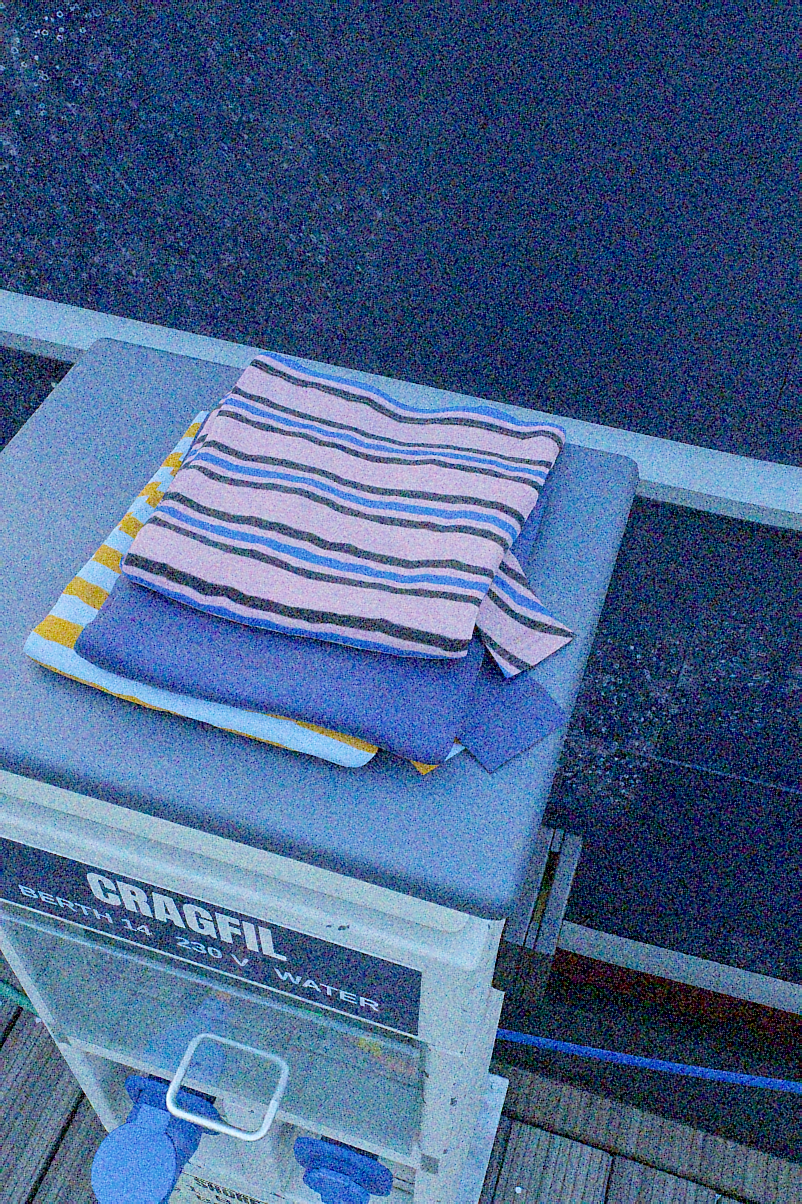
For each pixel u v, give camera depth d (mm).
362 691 562
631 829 1879
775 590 1397
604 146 1058
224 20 1085
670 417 1255
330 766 573
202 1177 1220
